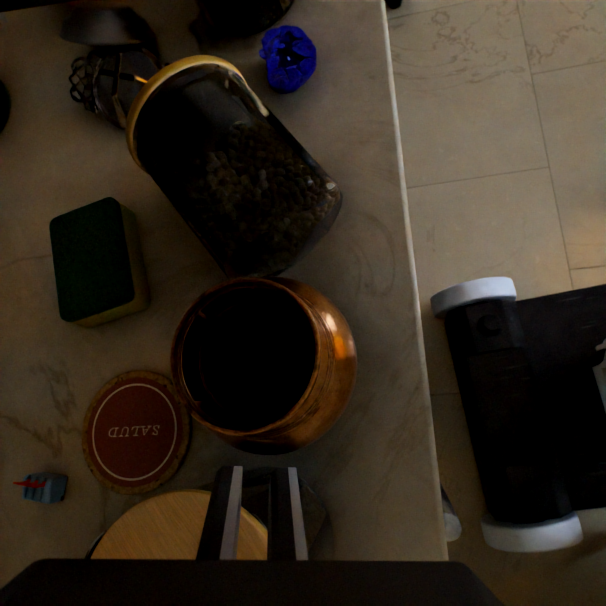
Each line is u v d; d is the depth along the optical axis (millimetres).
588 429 952
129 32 401
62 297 366
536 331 1015
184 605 84
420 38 1427
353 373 284
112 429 361
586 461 941
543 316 1018
